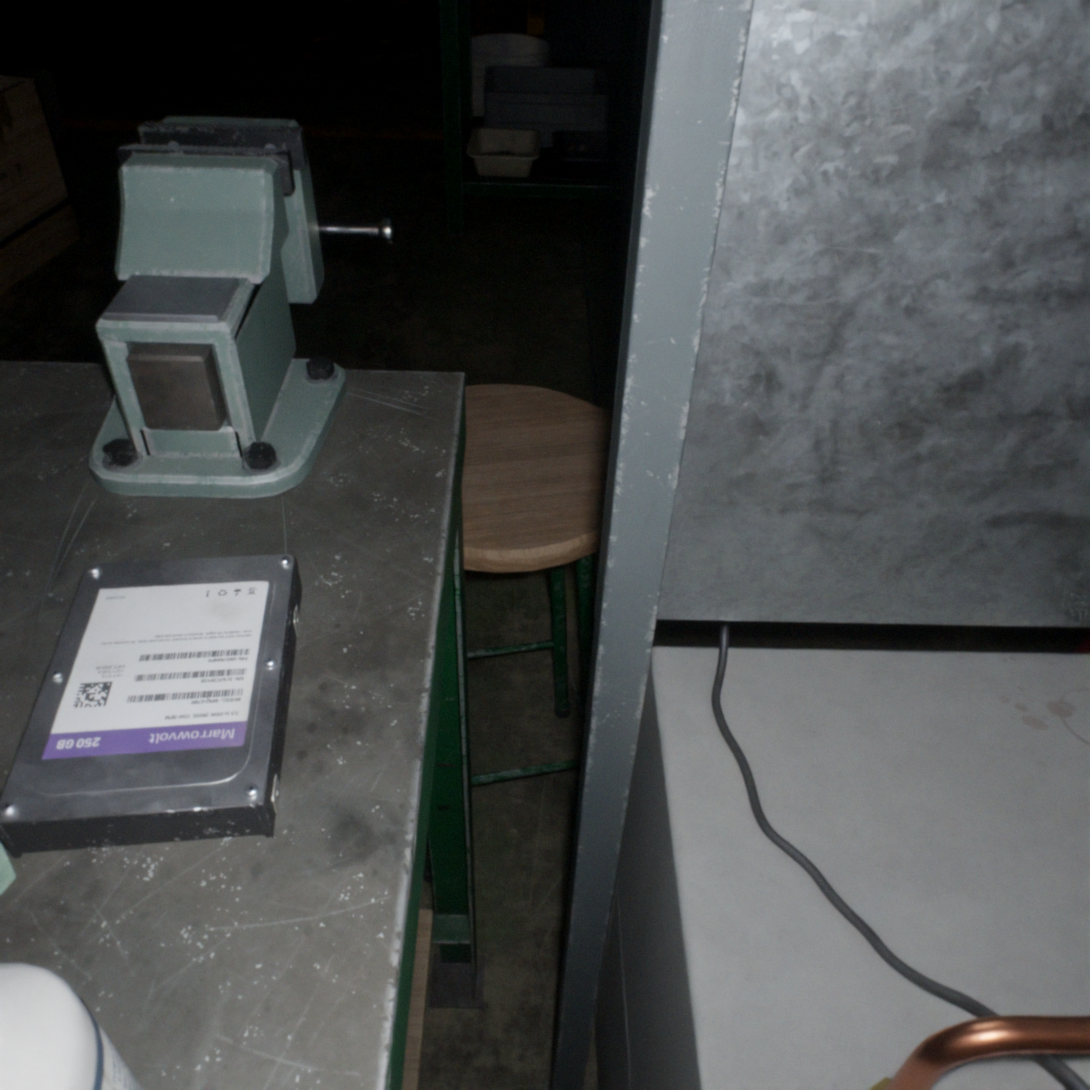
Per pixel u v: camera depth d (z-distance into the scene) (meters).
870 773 0.661
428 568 0.512
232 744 0.390
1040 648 1.718
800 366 0.433
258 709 0.405
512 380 2.349
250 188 0.544
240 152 0.555
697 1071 0.520
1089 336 0.424
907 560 0.513
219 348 0.507
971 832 0.628
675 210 0.355
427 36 4.771
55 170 2.732
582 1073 0.919
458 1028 1.193
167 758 0.384
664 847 0.651
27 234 2.664
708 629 1.728
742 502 0.486
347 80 4.174
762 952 0.562
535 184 2.874
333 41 4.647
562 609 1.362
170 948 0.352
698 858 0.607
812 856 0.611
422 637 0.474
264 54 4.440
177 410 0.525
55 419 0.606
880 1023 0.534
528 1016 1.207
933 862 0.610
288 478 0.550
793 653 0.744
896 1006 0.541
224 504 0.547
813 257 0.399
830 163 0.373
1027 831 0.630
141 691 0.409
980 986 0.551
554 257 2.885
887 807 0.640
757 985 0.548
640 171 0.363
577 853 0.655
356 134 3.653
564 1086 0.942
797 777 0.656
